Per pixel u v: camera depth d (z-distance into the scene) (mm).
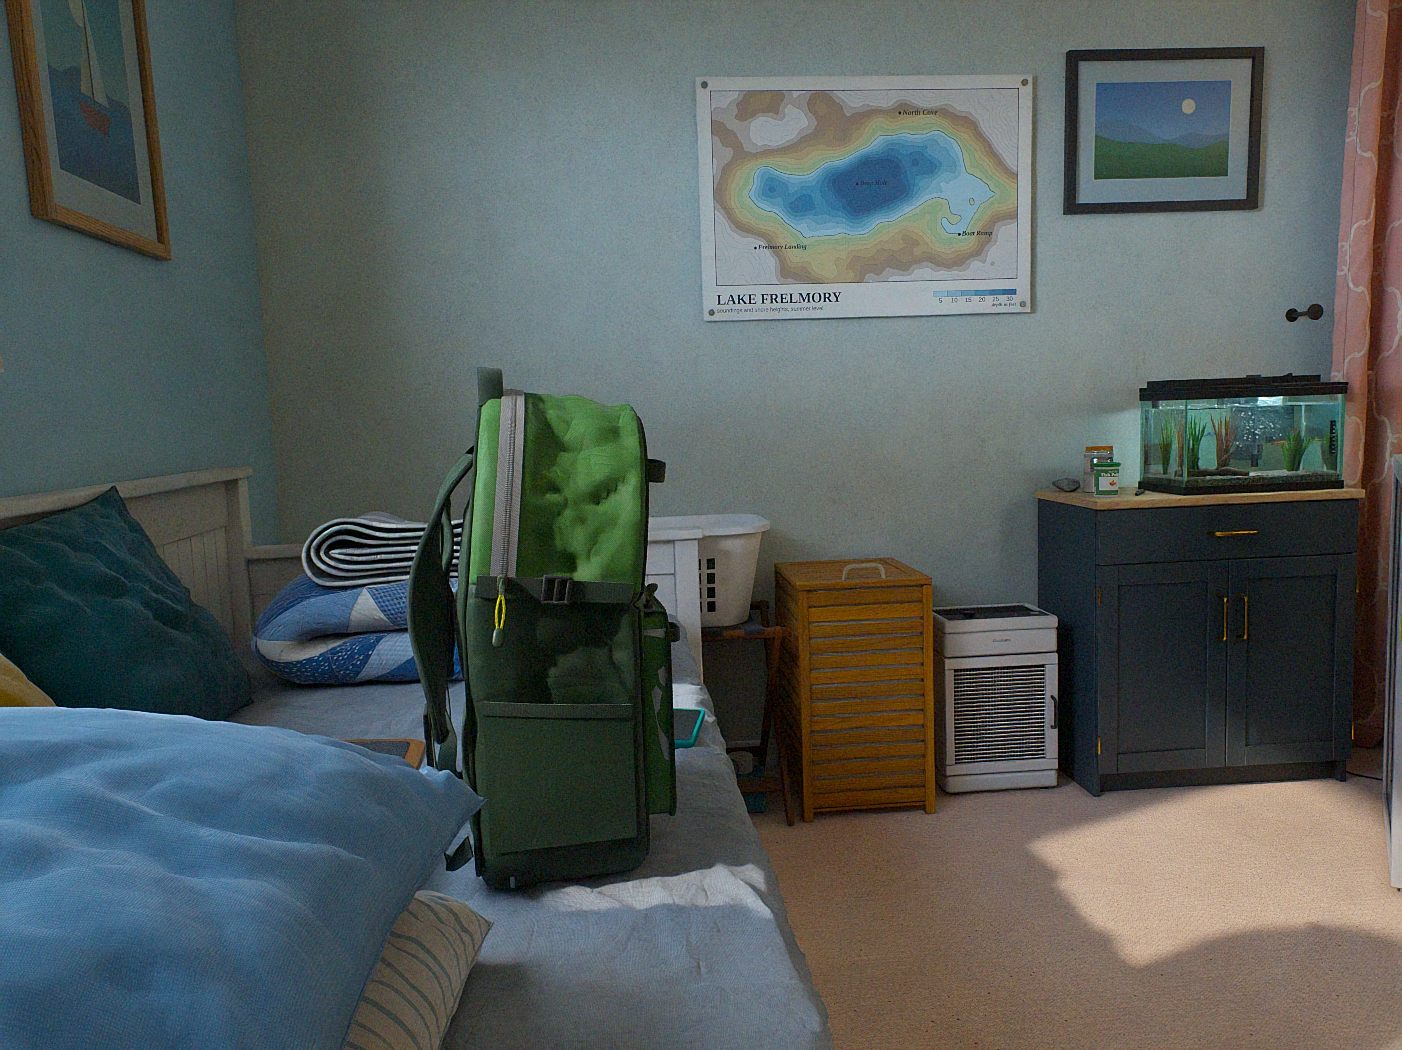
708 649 2791
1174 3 2736
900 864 2227
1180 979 1771
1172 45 2747
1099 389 2826
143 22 1943
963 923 1971
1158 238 2798
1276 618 2556
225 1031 380
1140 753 2550
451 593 1087
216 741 592
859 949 1889
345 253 2588
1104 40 2727
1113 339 2815
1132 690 2538
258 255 2568
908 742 2479
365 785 630
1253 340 2856
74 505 1486
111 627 1301
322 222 2575
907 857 2260
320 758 625
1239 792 2580
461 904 794
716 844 1053
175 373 2051
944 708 2574
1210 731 2563
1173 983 1759
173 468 2020
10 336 1499
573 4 2582
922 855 2268
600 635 939
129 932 401
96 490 1552
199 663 1422
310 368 2609
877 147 2671
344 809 583
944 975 1797
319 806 570
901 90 2663
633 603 935
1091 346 2811
